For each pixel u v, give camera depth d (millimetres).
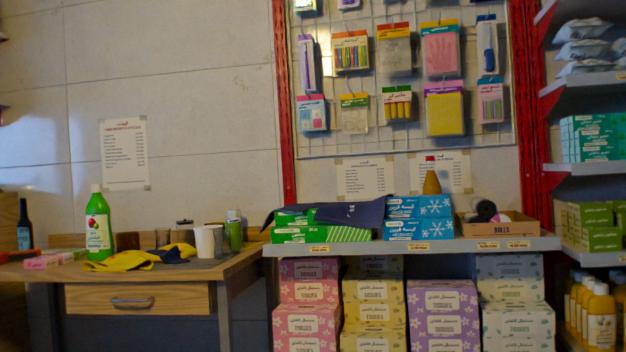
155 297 1485
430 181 1692
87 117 2115
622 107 1694
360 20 1872
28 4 2168
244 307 1991
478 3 1770
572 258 1470
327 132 1907
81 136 2123
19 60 2182
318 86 1910
